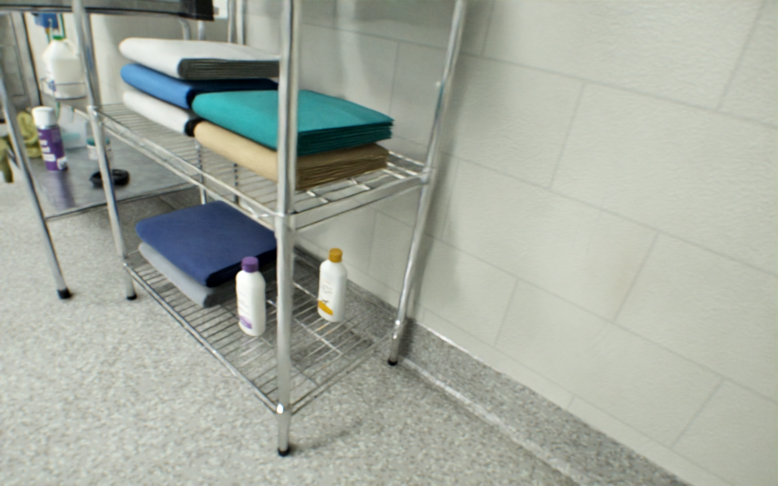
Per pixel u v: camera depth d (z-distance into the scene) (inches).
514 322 36.90
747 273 24.84
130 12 42.95
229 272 41.57
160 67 31.60
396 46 35.41
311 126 26.43
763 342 25.35
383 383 44.05
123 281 52.31
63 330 43.69
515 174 32.51
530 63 29.12
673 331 28.72
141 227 44.51
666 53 23.98
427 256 40.75
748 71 21.81
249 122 26.57
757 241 24.02
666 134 25.35
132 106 36.92
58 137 52.14
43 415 34.88
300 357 45.62
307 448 36.36
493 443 39.36
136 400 37.83
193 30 53.22
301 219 51.39
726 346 26.82
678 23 23.12
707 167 24.52
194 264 39.96
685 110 24.31
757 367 25.97
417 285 42.80
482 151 33.63
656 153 26.04
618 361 31.98
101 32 71.09
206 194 58.27
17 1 32.77
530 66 29.18
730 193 24.17
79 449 32.90
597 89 27.00
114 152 62.07
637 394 31.80
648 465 32.82
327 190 46.74
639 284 29.21
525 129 30.88
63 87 77.40
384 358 47.26
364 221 44.64
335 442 37.26
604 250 30.03
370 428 39.06
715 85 22.98
